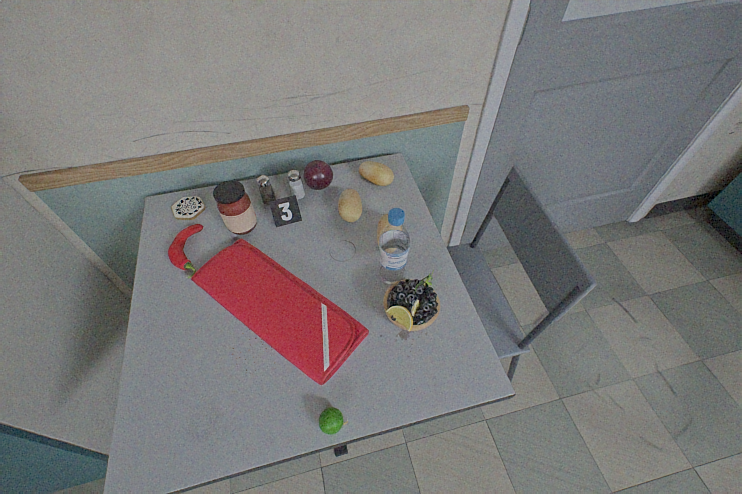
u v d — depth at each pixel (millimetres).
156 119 956
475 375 761
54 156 967
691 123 1495
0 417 829
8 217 964
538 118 1279
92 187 1049
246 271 879
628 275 1779
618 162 1579
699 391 1466
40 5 736
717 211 1839
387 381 756
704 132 1538
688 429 1388
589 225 1919
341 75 985
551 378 1498
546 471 1311
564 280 903
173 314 850
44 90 848
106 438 1159
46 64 811
